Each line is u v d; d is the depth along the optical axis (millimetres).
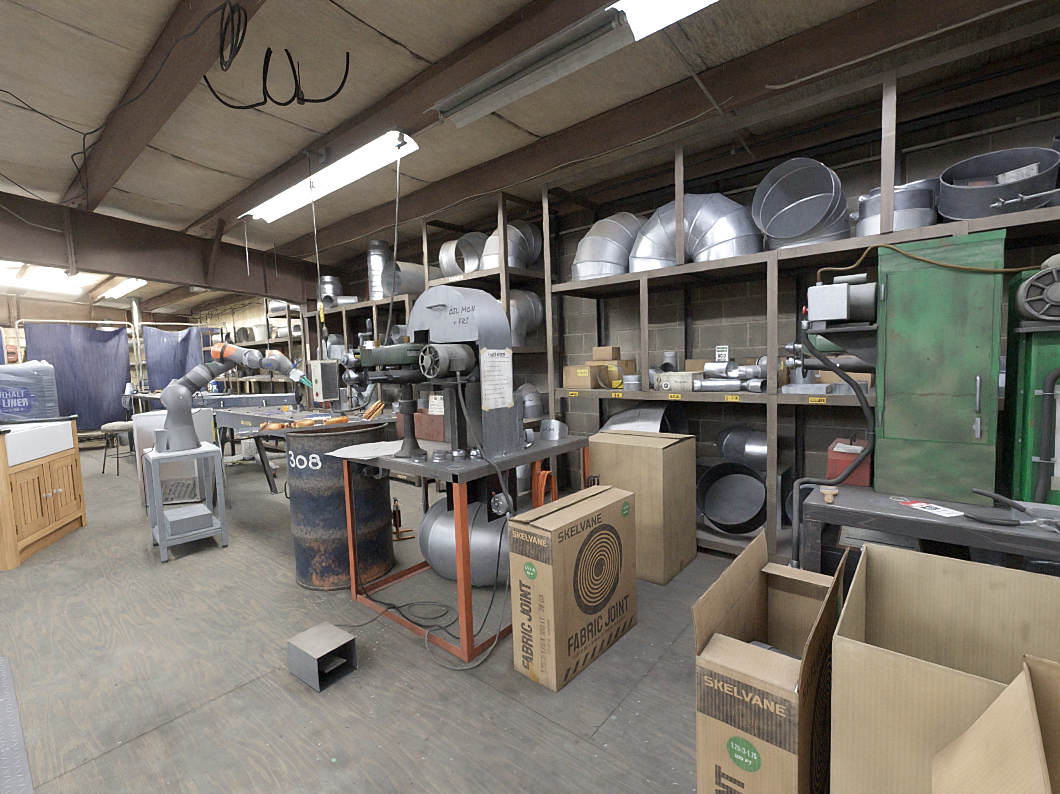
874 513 1437
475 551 2457
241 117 3141
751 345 3427
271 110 3054
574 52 2219
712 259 2889
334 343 6093
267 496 4647
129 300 10133
